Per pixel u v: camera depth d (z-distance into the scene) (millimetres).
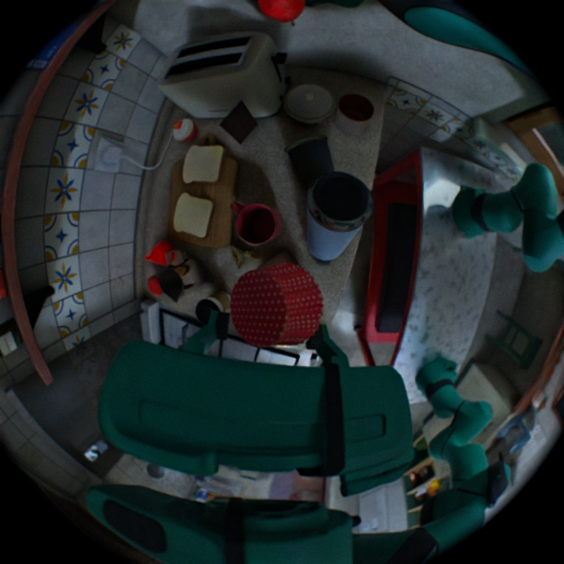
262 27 206
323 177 221
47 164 166
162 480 748
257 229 479
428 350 606
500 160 308
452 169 441
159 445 58
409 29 101
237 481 968
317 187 220
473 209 378
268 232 476
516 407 447
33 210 171
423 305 574
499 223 287
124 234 469
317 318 146
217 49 210
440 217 495
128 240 492
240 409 91
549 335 468
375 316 1169
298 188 442
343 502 1469
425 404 1509
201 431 77
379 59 238
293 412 94
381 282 1113
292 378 111
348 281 1367
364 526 821
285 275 142
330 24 169
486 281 496
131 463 490
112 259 445
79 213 300
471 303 530
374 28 142
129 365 91
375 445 78
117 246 454
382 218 1025
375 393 108
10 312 133
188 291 466
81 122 196
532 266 178
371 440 81
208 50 232
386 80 308
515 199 207
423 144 545
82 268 344
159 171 489
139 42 167
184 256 503
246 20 180
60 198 233
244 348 593
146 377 90
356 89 343
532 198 148
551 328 462
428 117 372
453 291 539
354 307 1403
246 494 1567
